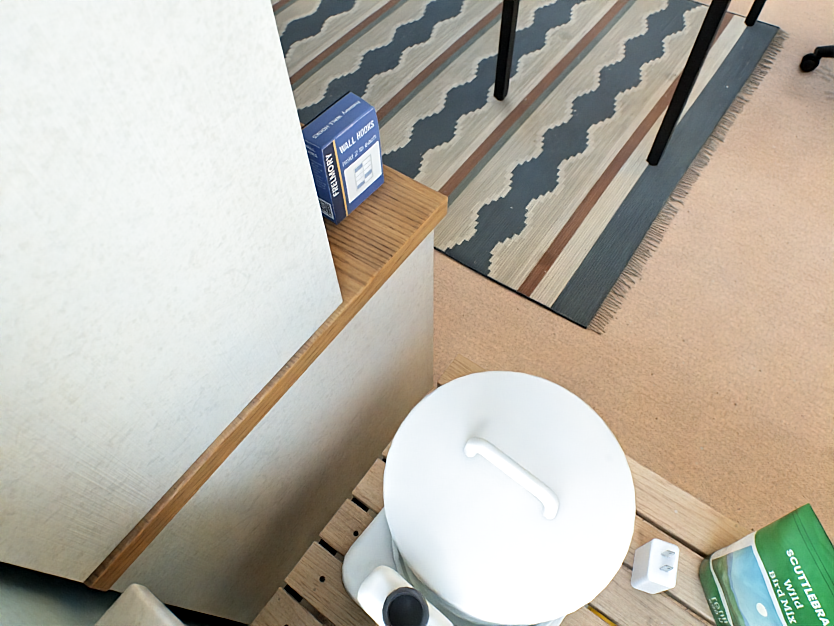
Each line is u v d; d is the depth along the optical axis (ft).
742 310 4.657
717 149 5.650
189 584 1.776
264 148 1.089
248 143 1.047
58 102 0.729
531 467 1.184
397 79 6.367
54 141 0.750
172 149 0.914
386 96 6.217
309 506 2.365
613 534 1.121
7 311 0.815
